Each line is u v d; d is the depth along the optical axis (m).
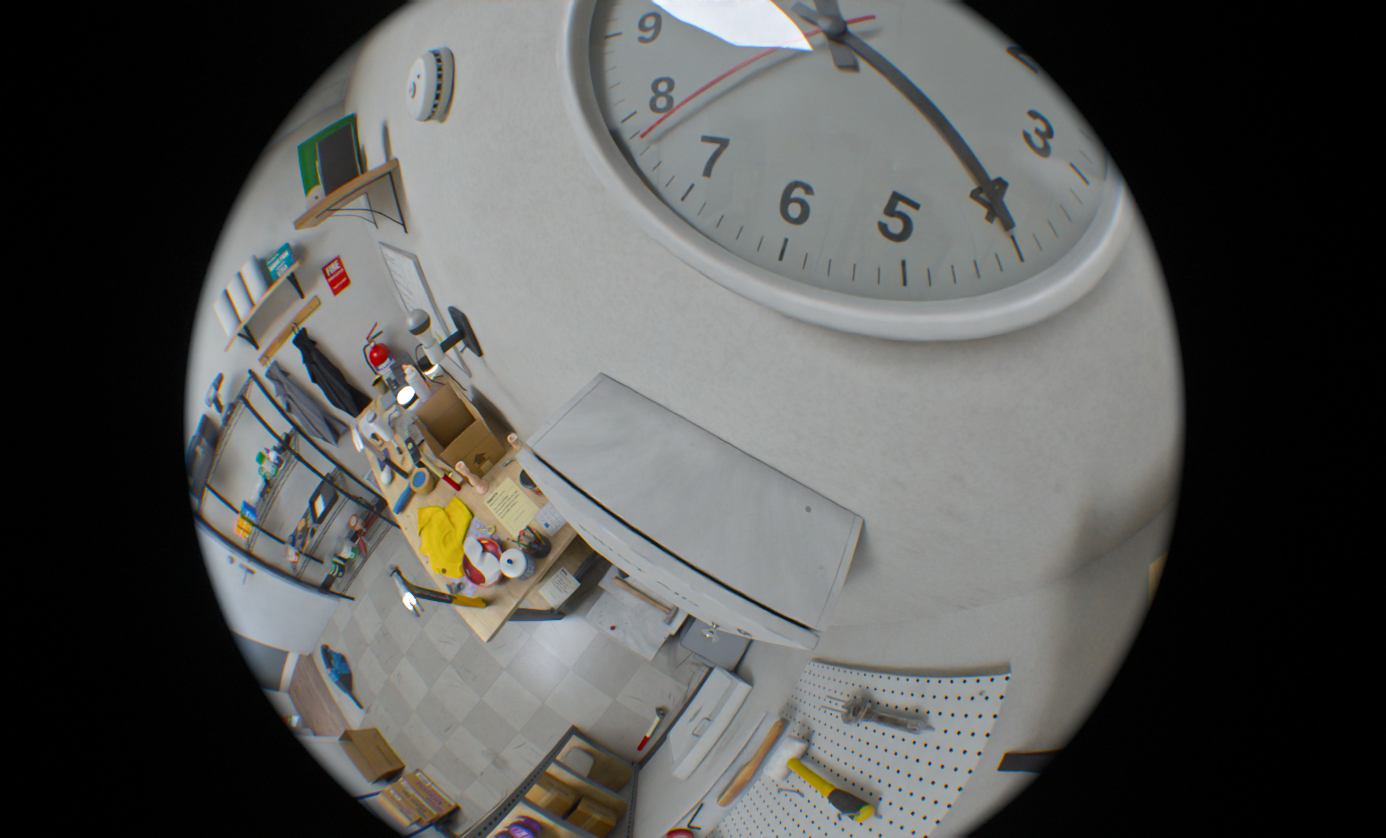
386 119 0.169
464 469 0.813
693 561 0.245
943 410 0.157
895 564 0.303
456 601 0.560
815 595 0.230
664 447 0.311
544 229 0.242
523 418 0.804
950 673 0.215
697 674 1.295
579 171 0.177
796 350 0.201
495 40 0.072
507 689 1.068
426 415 0.868
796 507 0.282
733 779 0.322
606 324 0.298
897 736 0.191
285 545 0.529
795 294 0.130
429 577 1.357
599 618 1.251
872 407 0.193
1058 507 0.111
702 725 0.714
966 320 0.085
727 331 0.224
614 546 0.309
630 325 0.279
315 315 0.666
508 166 0.198
